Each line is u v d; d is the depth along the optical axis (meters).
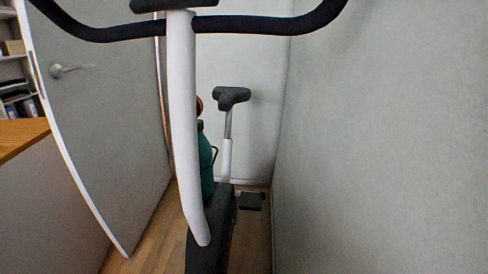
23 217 0.396
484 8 0.072
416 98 0.153
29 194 0.431
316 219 0.426
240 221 1.157
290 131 0.886
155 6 0.197
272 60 1.034
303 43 0.675
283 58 1.022
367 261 0.200
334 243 0.309
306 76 0.632
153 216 1.132
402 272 0.137
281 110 1.176
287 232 0.714
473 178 0.088
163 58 1.066
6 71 0.992
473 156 0.090
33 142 0.460
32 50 0.330
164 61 1.075
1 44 0.834
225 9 0.916
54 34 0.381
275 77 1.081
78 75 0.508
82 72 0.524
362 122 0.269
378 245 0.188
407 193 0.158
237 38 0.992
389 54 0.195
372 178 0.229
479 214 0.079
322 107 0.464
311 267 0.394
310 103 0.576
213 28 0.235
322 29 0.453
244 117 1.224
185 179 0.327
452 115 0.110
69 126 0.496
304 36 0.657
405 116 0.171
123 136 0.823
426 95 0.139
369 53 0.242
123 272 0.760
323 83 0.459
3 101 0.921
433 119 0.131
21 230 0.380
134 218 0.916
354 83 0.296
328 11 0.183
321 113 0.470
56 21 0.192
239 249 0.971
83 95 0.546
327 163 0.406
